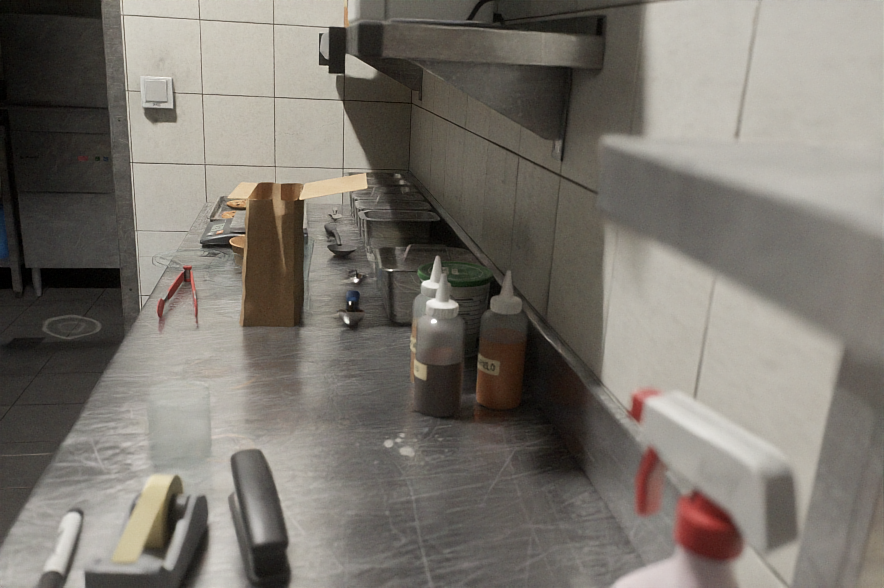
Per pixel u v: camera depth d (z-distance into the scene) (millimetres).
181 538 656
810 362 509
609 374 839
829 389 491
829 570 473
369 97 2276
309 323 1291
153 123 2191
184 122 2205
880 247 178
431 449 900
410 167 2330
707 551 368
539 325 1038
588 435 851
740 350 590
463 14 1037
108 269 4662
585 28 871
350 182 1300
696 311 656
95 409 952
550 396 979
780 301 214
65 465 825
